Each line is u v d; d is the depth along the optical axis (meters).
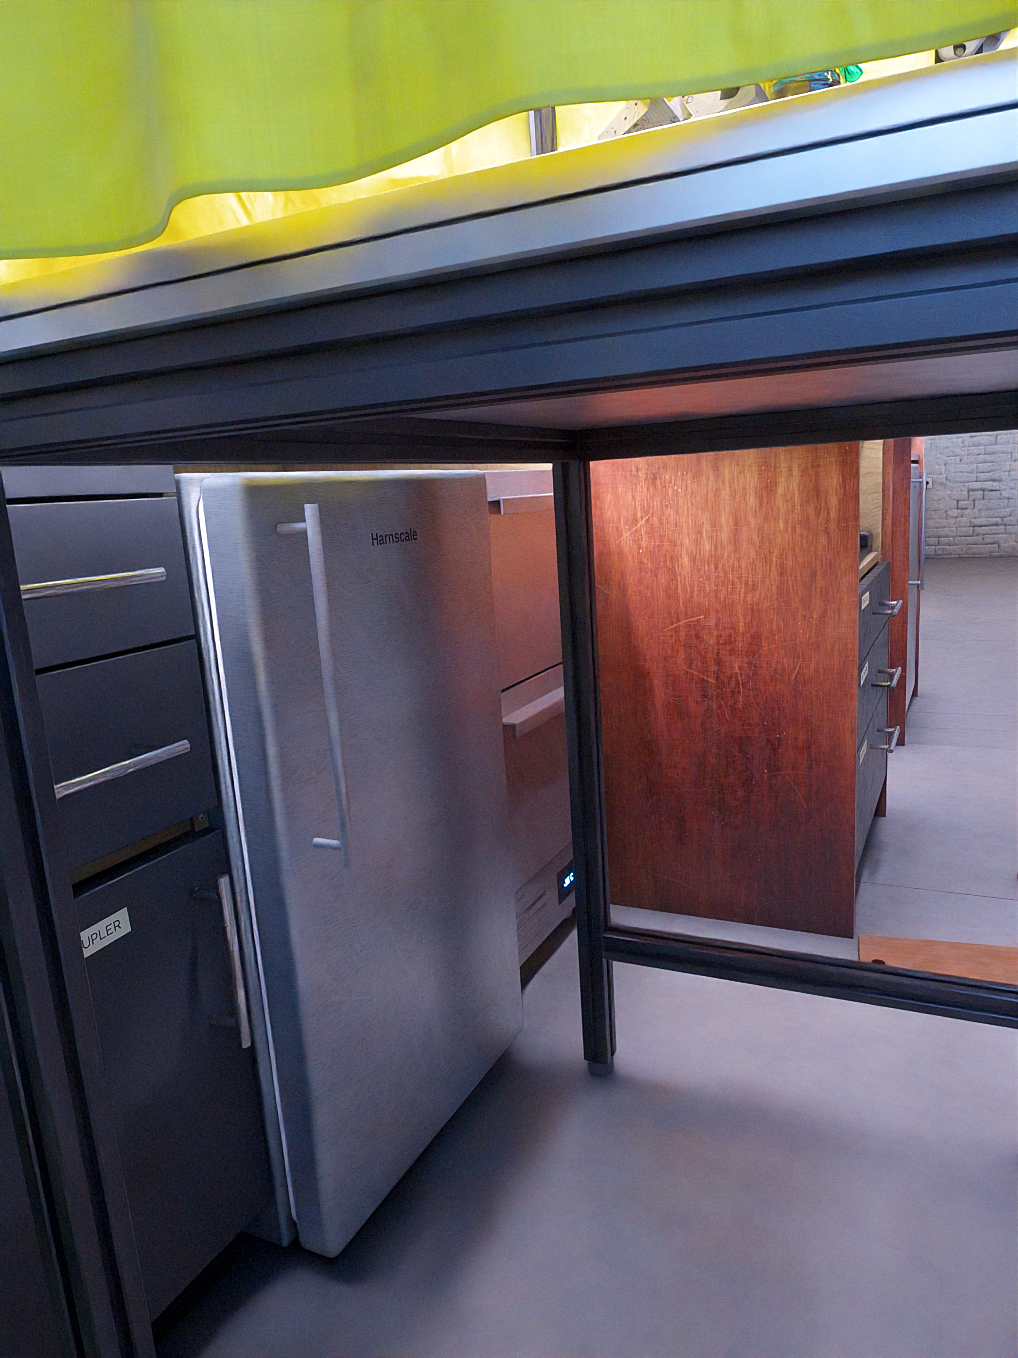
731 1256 0.980
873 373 0.667
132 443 0.400
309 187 0.280
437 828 1.107
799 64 0.220
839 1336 0.879
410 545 1.033
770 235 0.252
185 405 0.352
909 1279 0.937
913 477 2.859
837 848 1.611
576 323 0.289
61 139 0.326
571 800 1.223
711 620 1.623
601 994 1.266
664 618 1.659
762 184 0.241
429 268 0.287
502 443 0.956
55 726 0.715
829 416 0.988
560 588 1.166
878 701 1.951
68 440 0.383
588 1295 0.944
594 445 1.116
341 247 0.299
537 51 0.229
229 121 0.274
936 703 3.213
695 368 0.269
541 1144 1.169
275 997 0.905
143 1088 0.804
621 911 1.797
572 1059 1.340
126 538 0.768
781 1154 1.124
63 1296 0.531
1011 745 2.684
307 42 0.272
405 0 0.251
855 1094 1.224
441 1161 1.150
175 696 0.822
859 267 0.250
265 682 0.832
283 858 0.865
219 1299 0.966
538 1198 1.079
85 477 0.731
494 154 1.027
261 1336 0.919
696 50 0.226
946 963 1.502
